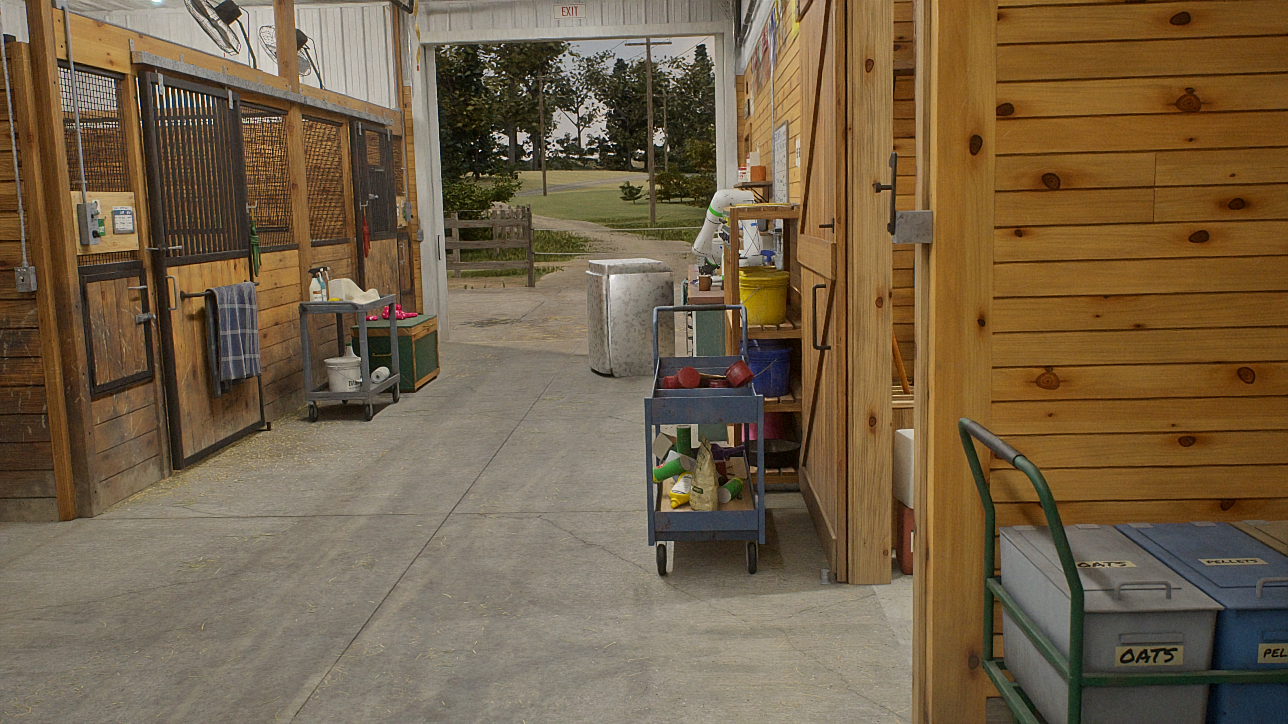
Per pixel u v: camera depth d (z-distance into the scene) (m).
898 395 4.746
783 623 3.896
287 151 8.413
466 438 7.166
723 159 11.927
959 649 2.841
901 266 5.174
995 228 2.691
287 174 8.407
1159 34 2.608
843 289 4.106
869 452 4.189
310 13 11.680
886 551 4.241
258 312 7.738
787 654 3.630
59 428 5.404
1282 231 2.661
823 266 4.332
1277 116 2.624
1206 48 2.609
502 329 13.451
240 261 7.240
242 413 7.227
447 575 4.505
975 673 2.849
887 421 4.169
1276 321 2.692
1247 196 2.653
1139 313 2.702
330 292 8.279
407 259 11.777
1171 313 2.699
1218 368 2.714
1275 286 2.680
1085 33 2.615
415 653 3.724
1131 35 2.611
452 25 11.637
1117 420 2.742
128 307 5.923
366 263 10.054
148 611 4.191
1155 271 2.687
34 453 5.426
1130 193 2.663
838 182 4.051
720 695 3.344
